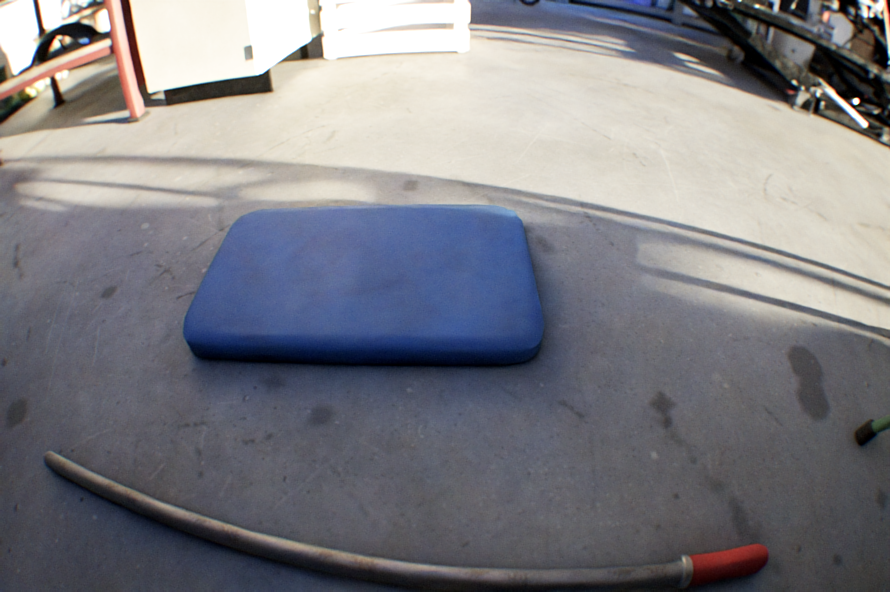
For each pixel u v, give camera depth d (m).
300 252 0.588
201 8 0.911
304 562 0.320
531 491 0.392
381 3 1.520
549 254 0.635
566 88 1.174
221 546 0.338
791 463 0.382
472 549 0.353
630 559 0.336
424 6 1.292
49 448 0.376
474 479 0.402
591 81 1.247
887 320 0.535
